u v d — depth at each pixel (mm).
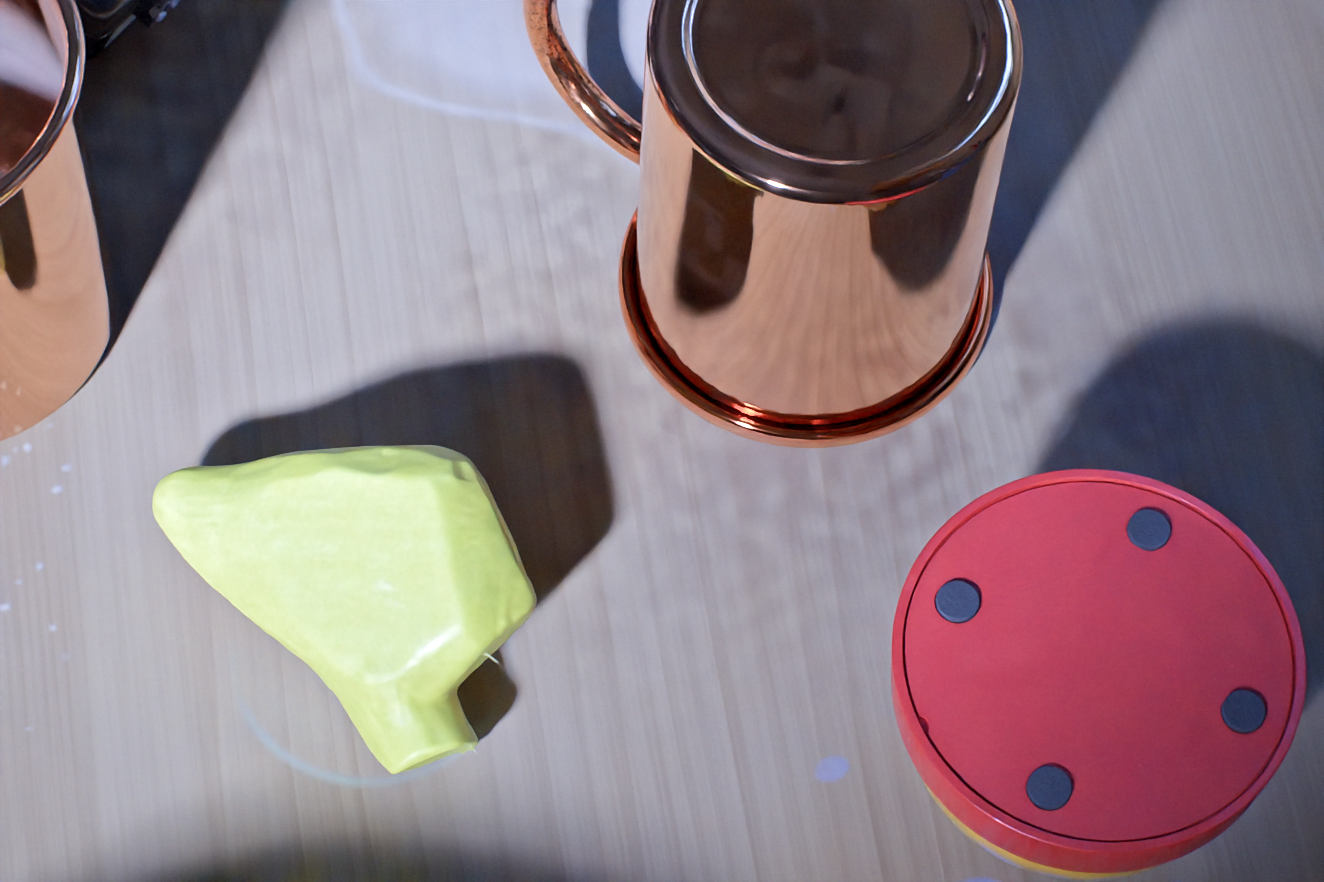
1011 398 752
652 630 723
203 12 799
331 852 697
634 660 719
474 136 783
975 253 710
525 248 768
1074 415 750
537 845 699
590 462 742
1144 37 801
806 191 658
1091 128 788
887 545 734
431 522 686
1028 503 673
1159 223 775
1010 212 776
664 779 706
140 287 761
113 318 751
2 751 706
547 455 743
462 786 705
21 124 752
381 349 755
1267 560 667
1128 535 670
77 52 669
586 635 722
